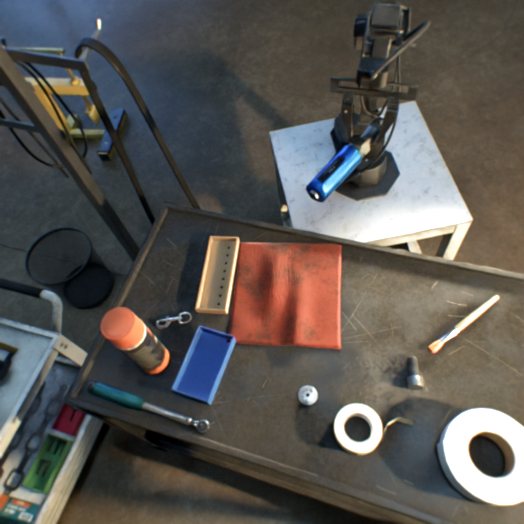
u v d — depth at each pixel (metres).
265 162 2.362
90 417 1.564
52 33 3.046
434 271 1.106
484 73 2.502
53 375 1.660
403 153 1.451
